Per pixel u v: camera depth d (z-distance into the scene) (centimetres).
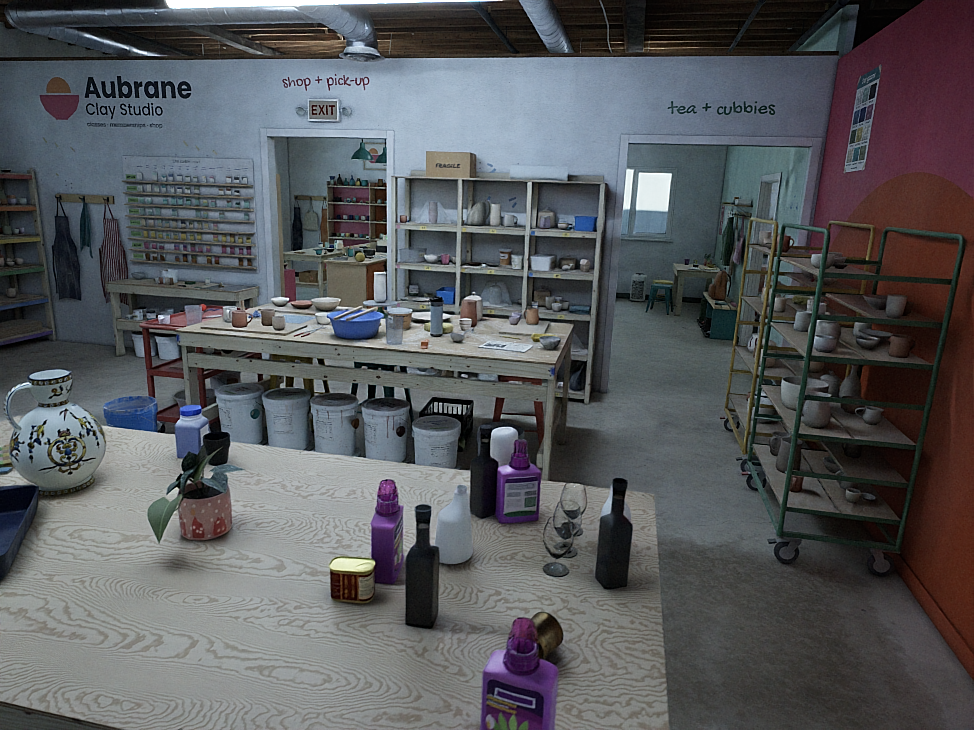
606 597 153.9
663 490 424.0
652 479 440.1
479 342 413.5
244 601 147.6
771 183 800.3
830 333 336.8
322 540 174.4
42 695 118.7
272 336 409.4
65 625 137.5
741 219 930.1
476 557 168.9
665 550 351.3
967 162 305.6
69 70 675.2
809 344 312.3
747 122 551.9
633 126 571.7
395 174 627.2
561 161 591.6
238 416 439.3
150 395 474.3
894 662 271.0
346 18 492.6
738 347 517.0
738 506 405.4
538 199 603.9
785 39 651.6
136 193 684.9
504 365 376.3
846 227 470.1
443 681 125.6
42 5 527.8
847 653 275.4
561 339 430.9
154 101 663.0
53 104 688.2
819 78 533.0
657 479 440.4
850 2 539.9
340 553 168.5
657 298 1114.3
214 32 673.0
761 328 424.8
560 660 132.5
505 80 585.6
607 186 588.2
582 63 568.7
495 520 188.4
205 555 165.3
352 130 625.0
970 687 258.3
